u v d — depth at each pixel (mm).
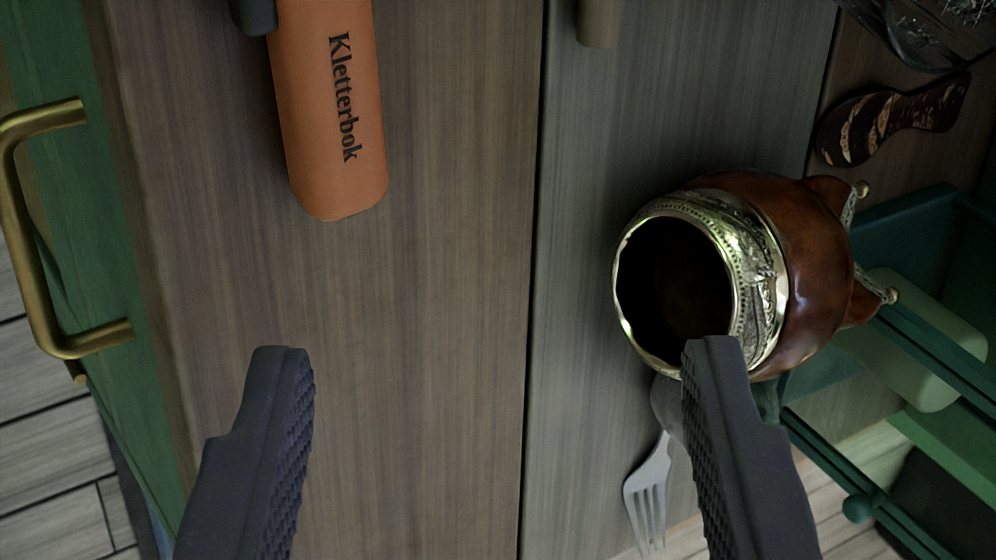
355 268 441
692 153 509
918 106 578
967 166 637
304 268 428
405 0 389
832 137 554
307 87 357
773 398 554
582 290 520
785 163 548
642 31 454
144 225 387
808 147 556
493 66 424
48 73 503
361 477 508
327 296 441
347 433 488
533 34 426
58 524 1591
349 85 363
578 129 464
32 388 1451
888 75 554
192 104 368
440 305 477
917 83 570
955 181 639
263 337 436
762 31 491
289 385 256
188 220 390
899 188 613
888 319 543
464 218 457
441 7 398
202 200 389
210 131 377
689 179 517
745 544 215
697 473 259
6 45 575
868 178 592
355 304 451
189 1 349
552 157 465
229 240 404
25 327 1399
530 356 528
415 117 418
